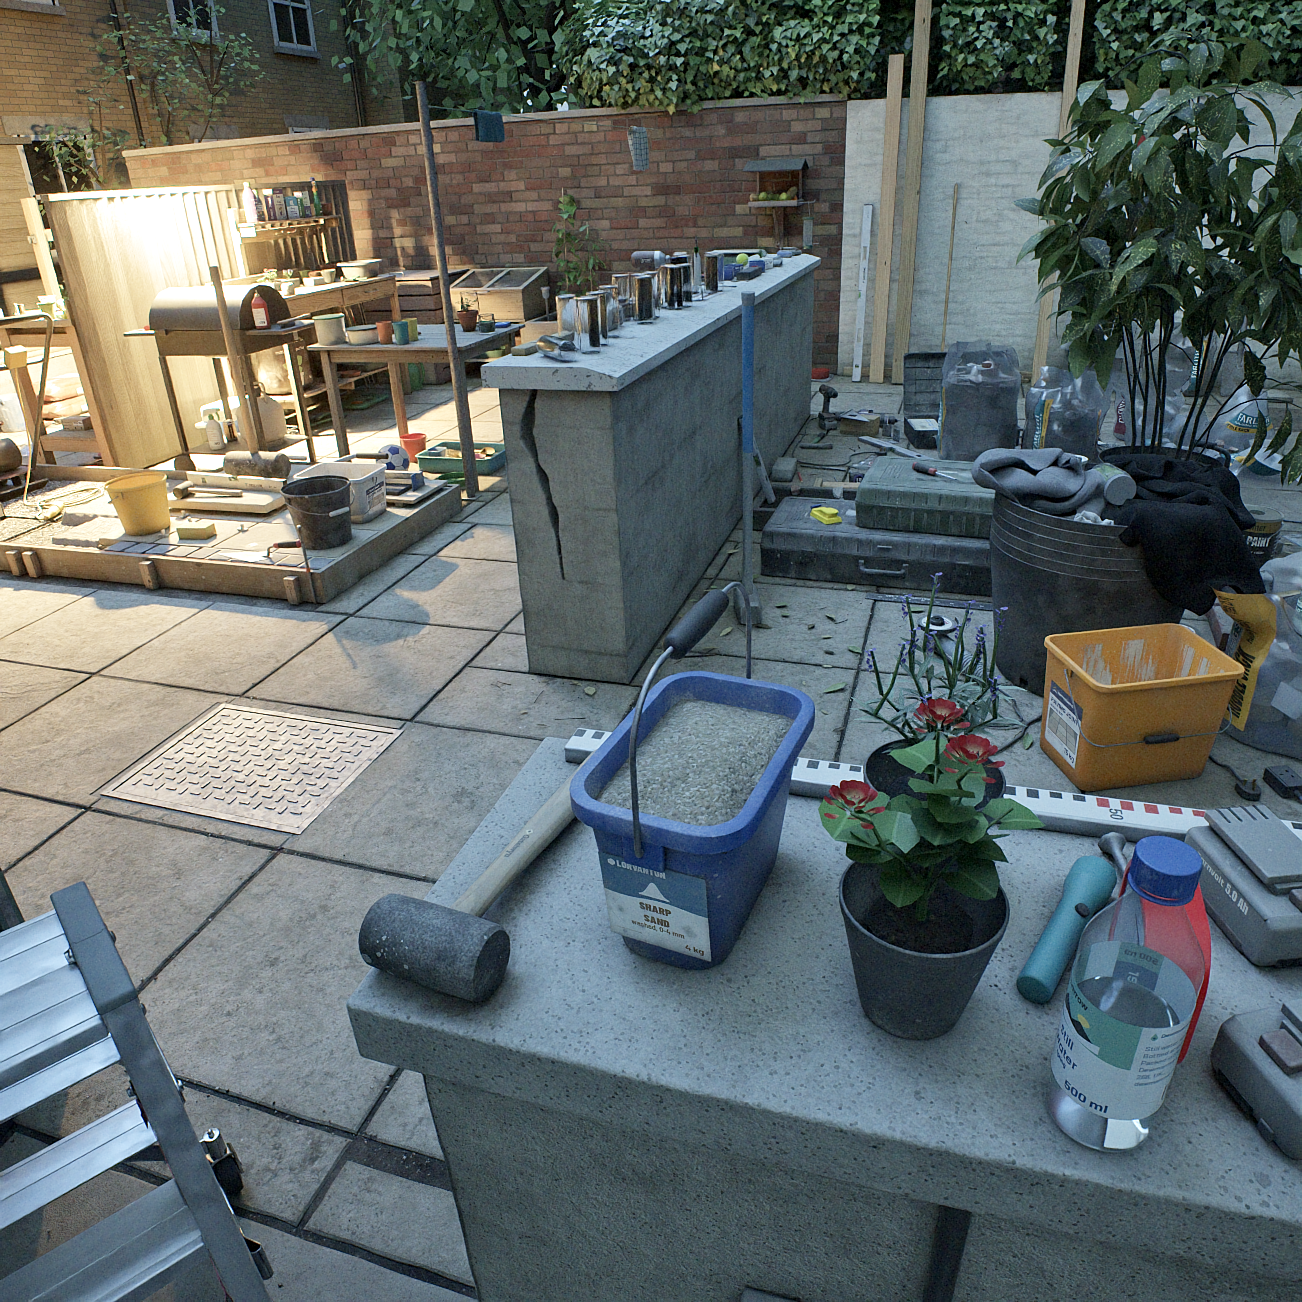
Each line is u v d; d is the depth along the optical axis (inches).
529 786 36.07
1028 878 30.21
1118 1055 20.06
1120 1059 20.08
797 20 233.74
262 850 87.11
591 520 104.74
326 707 110.92
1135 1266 23.73
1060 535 95.61
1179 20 212.09
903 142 243.66
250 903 80.51
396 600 138.74
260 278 237.74
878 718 27.85
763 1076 23.99
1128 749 87.66
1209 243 232.46
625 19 253.36
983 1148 21.85
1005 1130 22.24
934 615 118.08
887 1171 22.90
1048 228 139.65
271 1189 56.81
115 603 142.40
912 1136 22.26
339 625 131.57
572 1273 32.11
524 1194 30.81
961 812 21.86
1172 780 90.49
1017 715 102.89
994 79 230.56
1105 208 122.81
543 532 107.28
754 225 264.18
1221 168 107.74
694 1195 27.96
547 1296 33.44
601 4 261.09
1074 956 27.11
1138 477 102.63
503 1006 26.42
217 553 146.33
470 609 134.56
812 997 26.26
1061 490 99.68
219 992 71.42
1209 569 94.42
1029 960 26.04
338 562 140.42
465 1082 26.59
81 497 185.34
